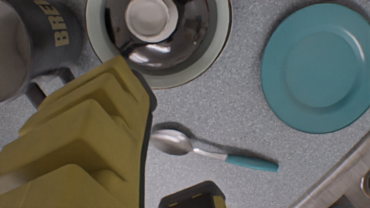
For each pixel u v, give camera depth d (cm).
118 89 5.6
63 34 22.3
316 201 30.1
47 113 5.3
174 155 28.8
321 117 26.8
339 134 28.1
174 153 28.9
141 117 6.3
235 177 30.0
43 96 20.1
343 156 28.7
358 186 48.4
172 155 29.7
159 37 18.3
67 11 24.7
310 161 29.1
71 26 24.1
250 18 25.6
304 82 26.5
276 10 25.3
